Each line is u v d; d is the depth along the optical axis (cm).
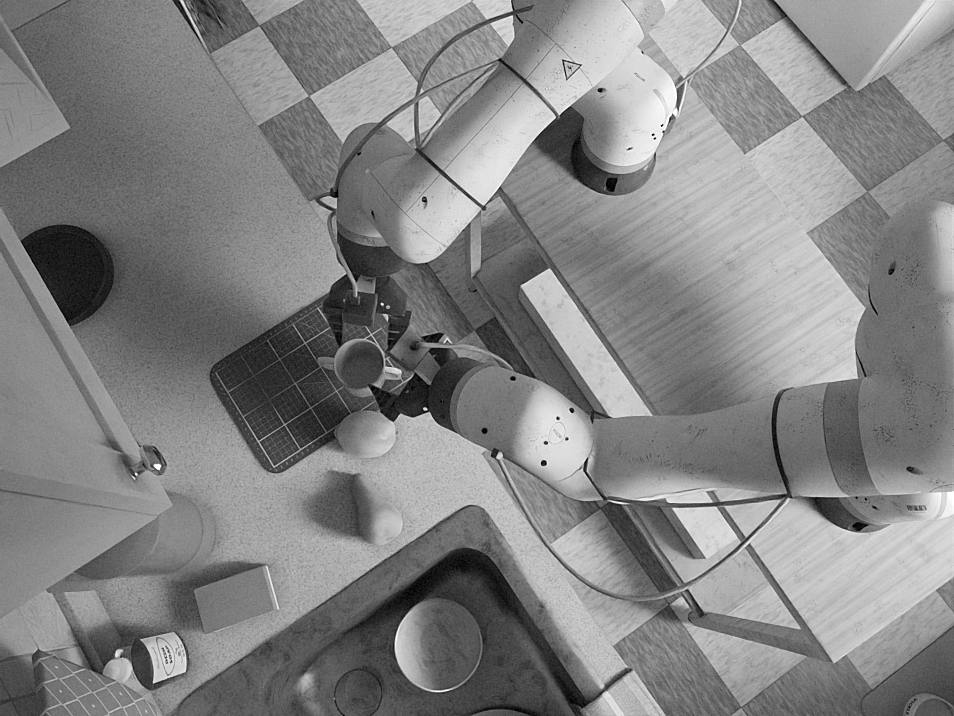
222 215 142.7
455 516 129.5
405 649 139.8
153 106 148.0
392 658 142.4
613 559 217.0
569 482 101.4
